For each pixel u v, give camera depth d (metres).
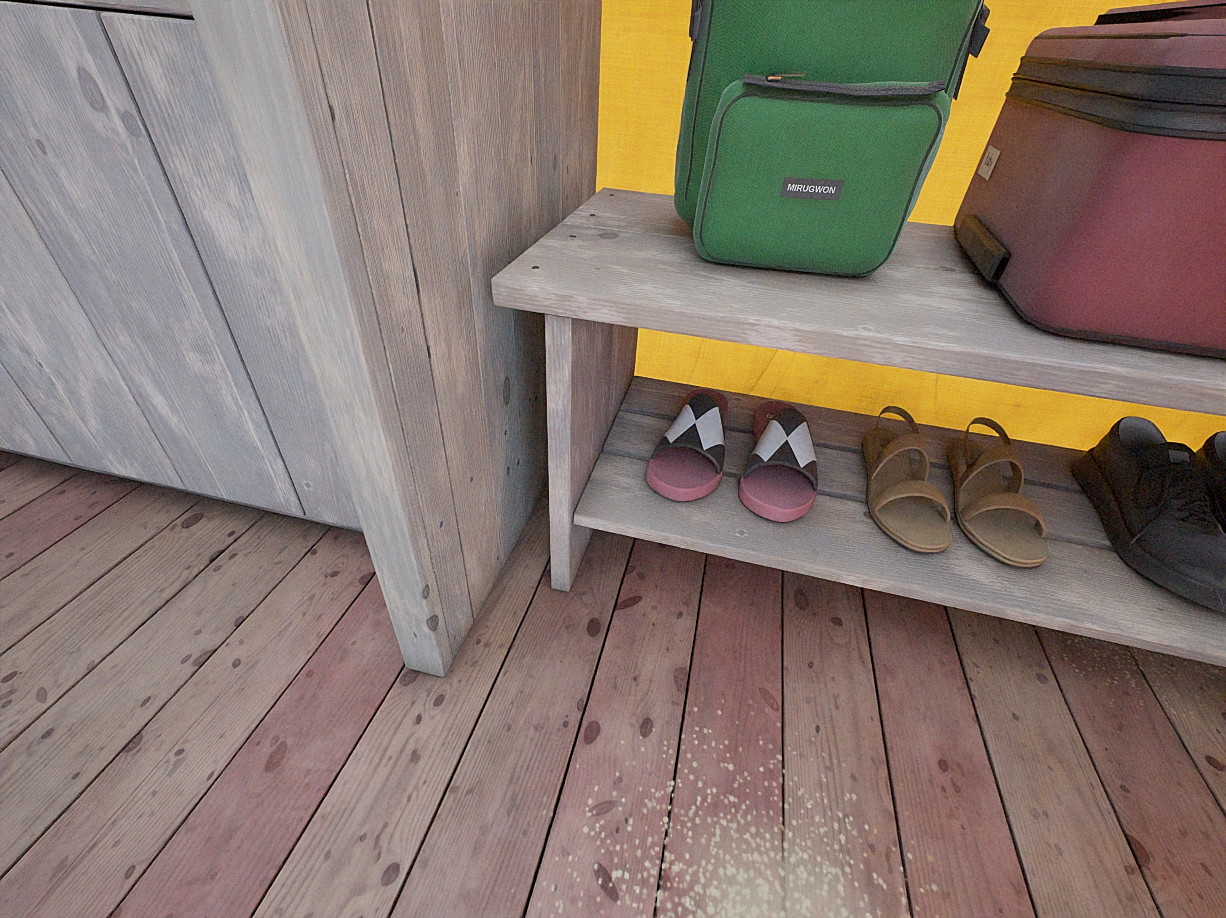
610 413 0.859
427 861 0.543
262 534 0.865
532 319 0.754
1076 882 0.562
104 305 0.628
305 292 0.393
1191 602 0.660
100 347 0.672
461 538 0.660
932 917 0.531
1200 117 0.380
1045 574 0.682
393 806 0.578
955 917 0.532
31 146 0.528
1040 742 0.671
